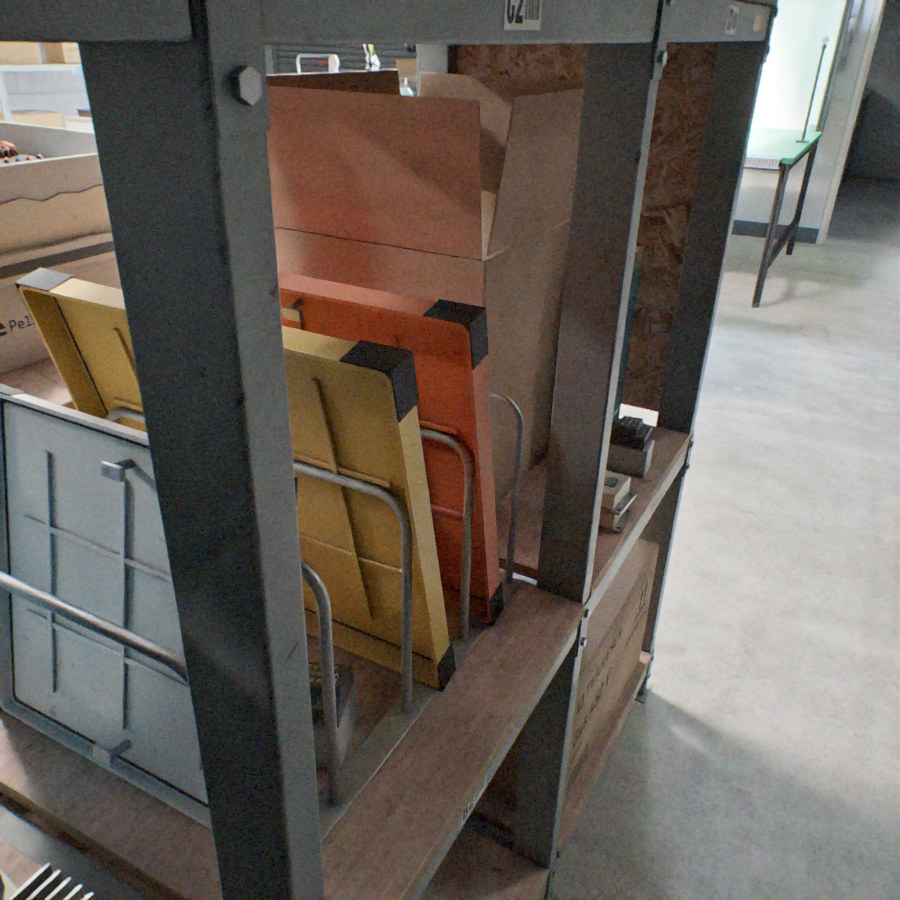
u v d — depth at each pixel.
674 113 1.191
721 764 1.484
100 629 0.516
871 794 1.438
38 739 0.743
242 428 0.325
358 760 0.725
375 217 0.944
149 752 0.694
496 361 0.998
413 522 0.652
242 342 0.311
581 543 0.906
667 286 1.297
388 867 0.637
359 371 0.609
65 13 0.219
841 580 1.998
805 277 4.522
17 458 0.693
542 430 1.223
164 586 0.640
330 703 0.631
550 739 1.056
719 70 1.114
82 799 0.688
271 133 0.953
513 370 1.056
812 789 1.442
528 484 1.180
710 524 2.210
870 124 7.621
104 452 0.639
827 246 5.202
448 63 1.296
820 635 1.812
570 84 1.186
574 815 1.240
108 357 0.769
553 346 1.173
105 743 0.721
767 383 3.125
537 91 1.211
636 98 0.691
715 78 1.120
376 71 1.230
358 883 0.625
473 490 0.783
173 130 0.280
